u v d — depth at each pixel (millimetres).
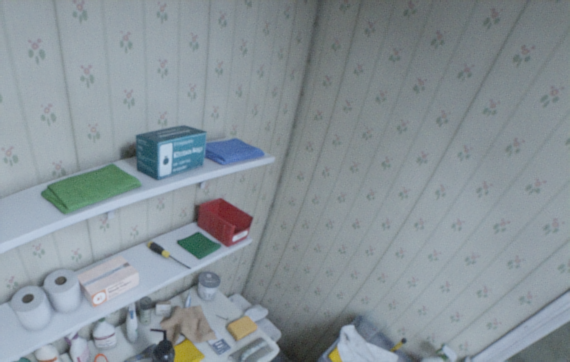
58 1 447
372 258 1062
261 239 1710
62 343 1326
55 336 860
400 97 646
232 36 684
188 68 715
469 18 343
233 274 1821
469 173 550
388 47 583
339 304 1341
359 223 1059
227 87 824
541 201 380
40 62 535
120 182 661
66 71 579
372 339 1116
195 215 1215
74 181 689
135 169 768
